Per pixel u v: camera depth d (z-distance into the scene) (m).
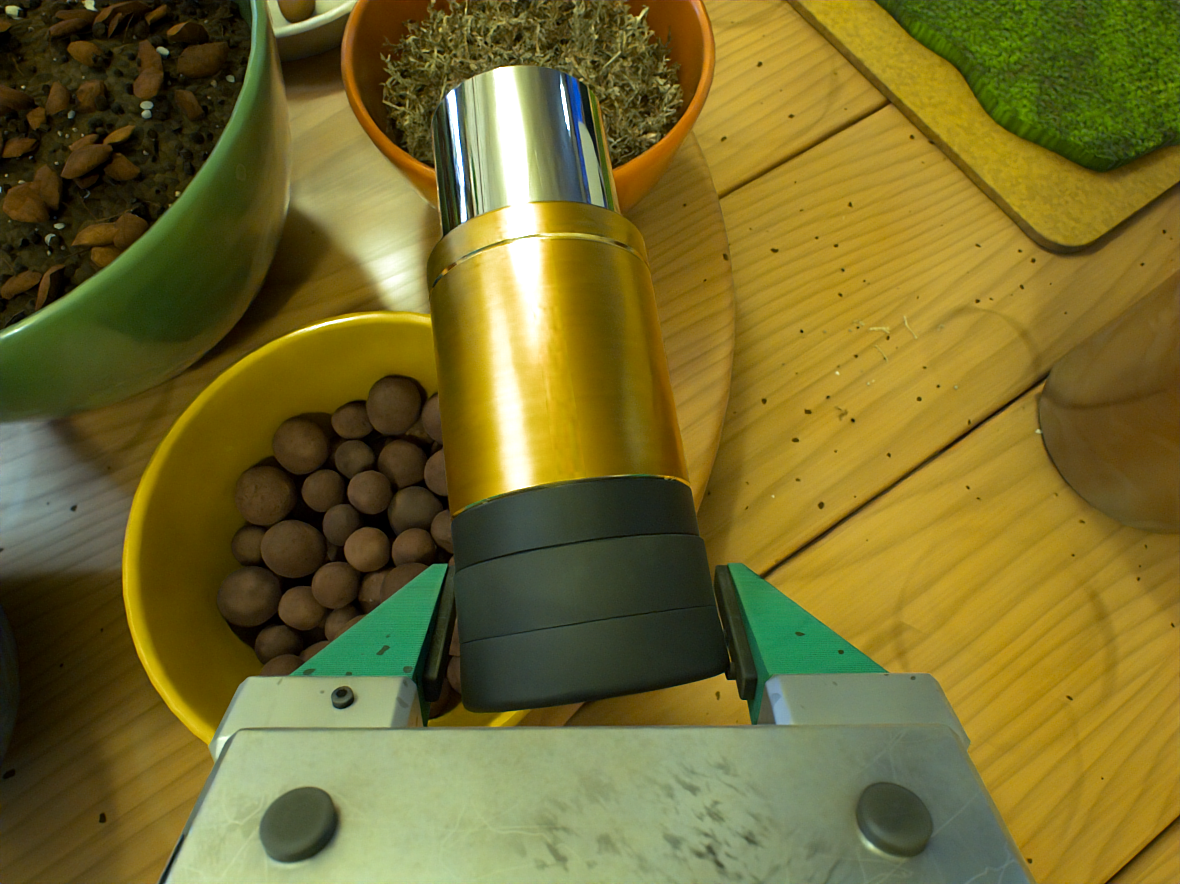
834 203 0.322
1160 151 0.326
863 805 0.061
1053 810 0.242
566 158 0.116
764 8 0.360
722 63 0.348
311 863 0.058
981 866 0.059
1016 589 0.267
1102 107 0.324
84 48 0.191
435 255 0.115
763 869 0.058
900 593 0.266
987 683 0.256
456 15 0.237
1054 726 0.251
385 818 0.062
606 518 0.096
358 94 0.219
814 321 0.302
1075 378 0.266
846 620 0.262
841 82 0.345
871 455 0.283
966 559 0.270
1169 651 0.260
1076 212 0.314
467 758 0.067
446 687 0.191
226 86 0.199
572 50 0.221
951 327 0.302
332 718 0.085
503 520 0.098
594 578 0.093
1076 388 0.264
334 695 0.086
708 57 0.224
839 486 0.279
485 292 0.106
